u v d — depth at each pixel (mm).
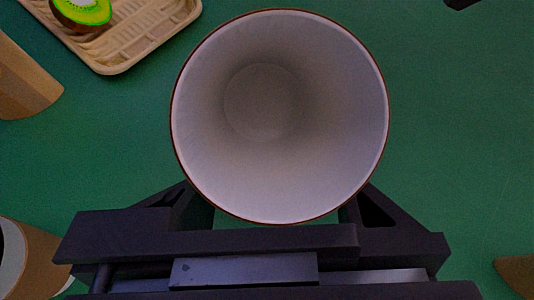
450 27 352
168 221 93
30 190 272
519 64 333
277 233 86
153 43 314
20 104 283
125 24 345
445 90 318
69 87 314
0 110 282
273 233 86
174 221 98
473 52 338
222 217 265
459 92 318
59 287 222
